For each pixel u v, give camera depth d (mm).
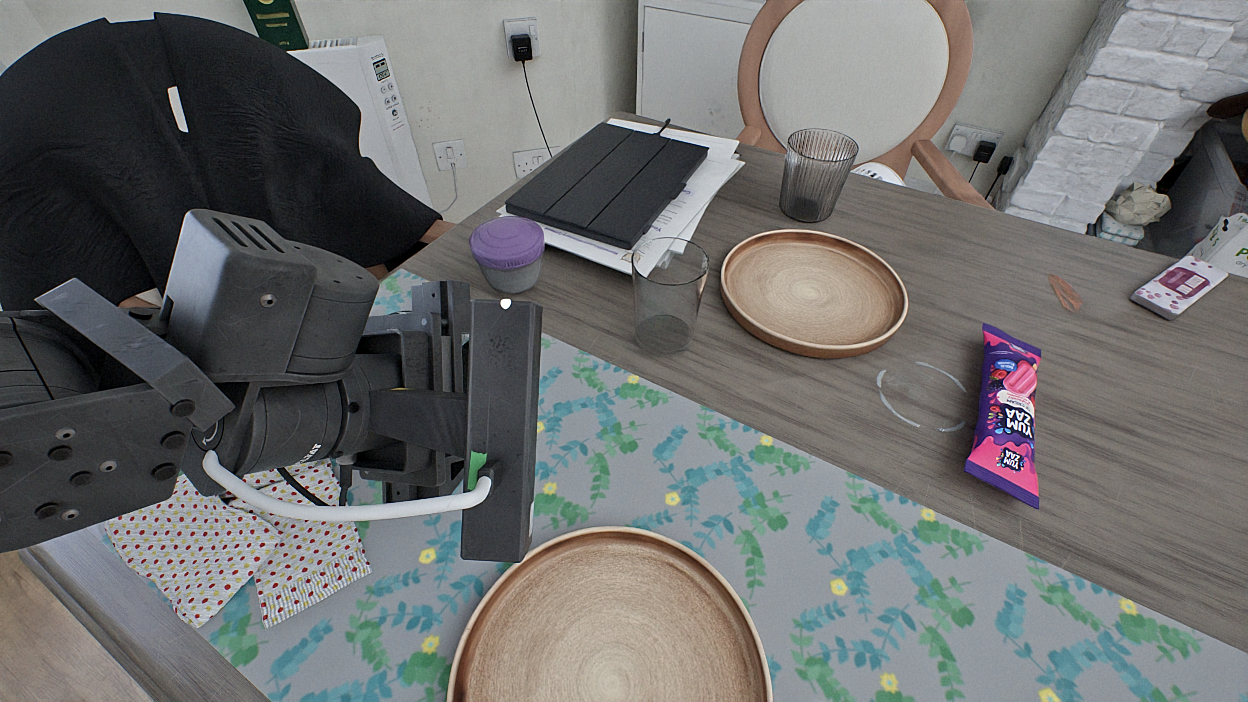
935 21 989
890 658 369
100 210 638
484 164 1682
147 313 233
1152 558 418
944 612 389
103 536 422
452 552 415
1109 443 489
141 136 655
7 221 580
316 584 396
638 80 1673
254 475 430
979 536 427
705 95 1600
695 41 1515
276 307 224
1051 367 550
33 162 580
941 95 1055
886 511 441
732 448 480
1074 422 504
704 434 490
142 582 400
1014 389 490
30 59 590
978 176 1923
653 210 667
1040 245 690
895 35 1000
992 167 1885
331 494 445
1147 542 426
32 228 591
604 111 1827
